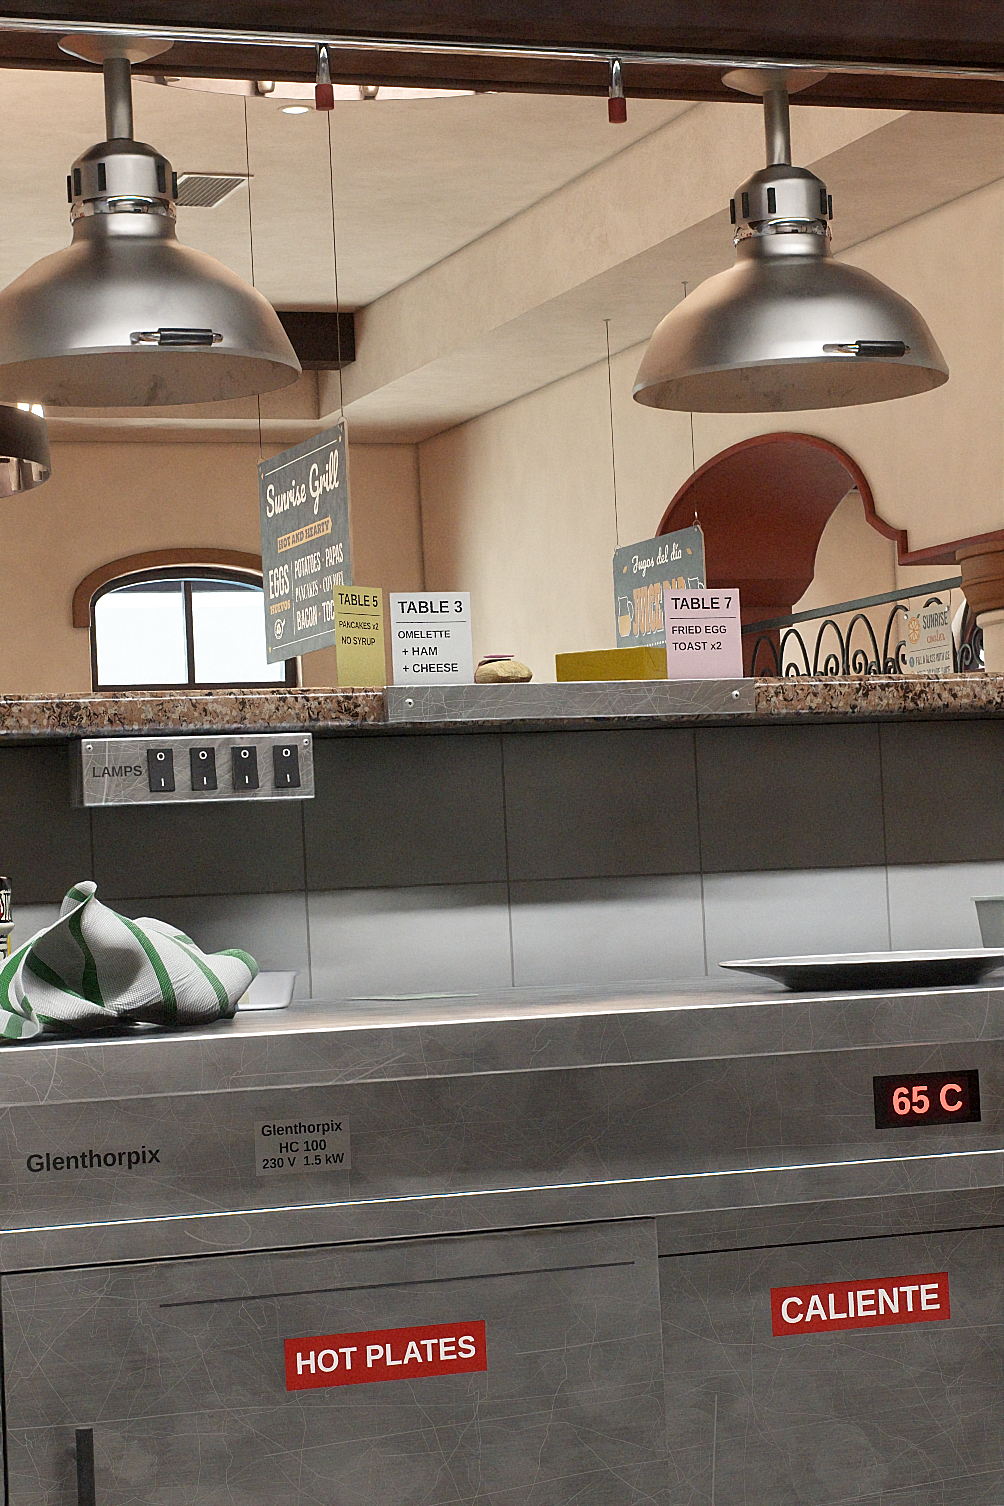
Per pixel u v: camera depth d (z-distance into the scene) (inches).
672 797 123.58
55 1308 87.72
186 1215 89.03
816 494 598.53
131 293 115.73
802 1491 96.10
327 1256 90.46
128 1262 88.78
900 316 126.89
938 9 128.38
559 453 647.89
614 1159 93.45
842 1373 96.77
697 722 120.47
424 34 122.47
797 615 587.00
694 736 124.04
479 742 120.97
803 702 120.07
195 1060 88.07
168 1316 88.79
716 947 123.88
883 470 517.35
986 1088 97.79
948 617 534.35
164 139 505.39
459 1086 91.93
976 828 128.07
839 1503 96.49
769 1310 96.05
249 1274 89.65
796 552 612.10
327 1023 92.81
